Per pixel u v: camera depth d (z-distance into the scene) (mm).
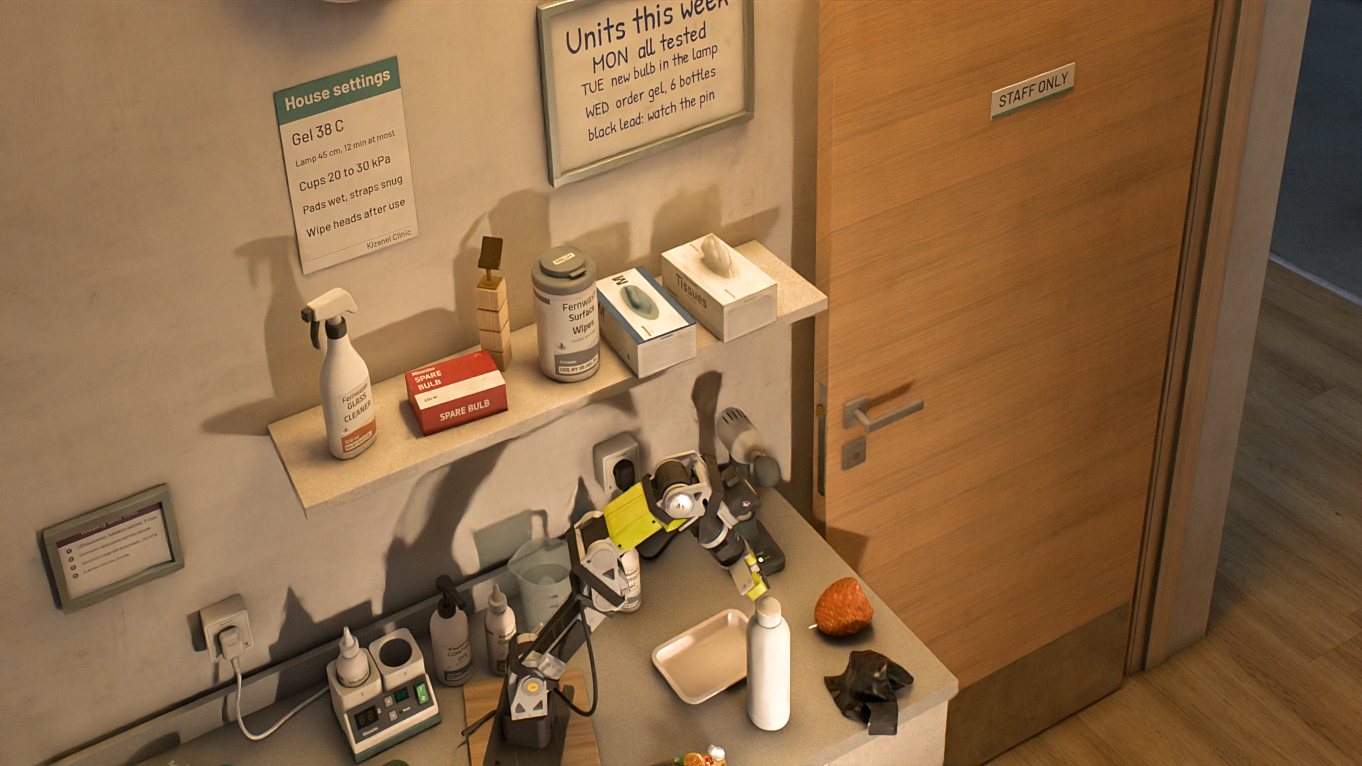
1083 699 3166
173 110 1951
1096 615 3070
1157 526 3083
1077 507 2899
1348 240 4647
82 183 1933
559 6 2127
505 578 2478
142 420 2102
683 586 2465
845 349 2447
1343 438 3837
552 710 2211
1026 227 2531
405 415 2166
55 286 1970
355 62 2040
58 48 1854
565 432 2458
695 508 2010
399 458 2076
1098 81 2474
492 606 2296
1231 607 3383
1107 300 2701
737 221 2451
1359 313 4303
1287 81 2714
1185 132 2621
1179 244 2732
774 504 2616
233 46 1954
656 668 2312
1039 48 2385
